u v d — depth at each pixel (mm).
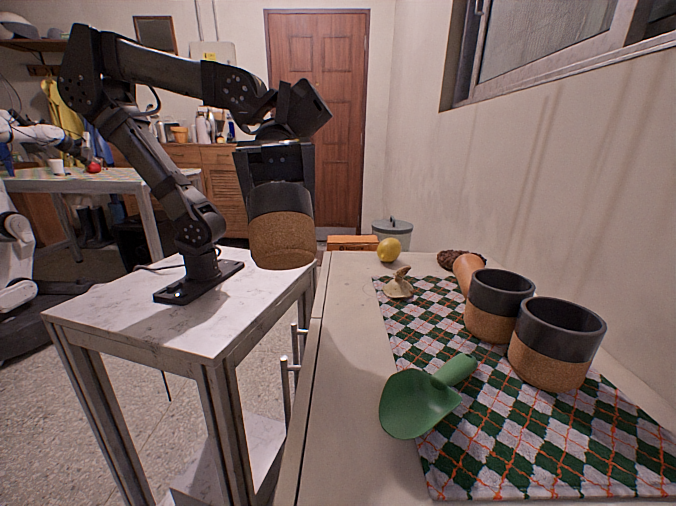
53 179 1685
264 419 902
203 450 811
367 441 283
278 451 813
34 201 2817
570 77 489
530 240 586
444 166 1112
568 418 304
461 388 339
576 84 476
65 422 1165
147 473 991
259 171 404
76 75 438
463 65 1111
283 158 394
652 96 357
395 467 261
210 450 811
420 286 575
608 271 411
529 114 598
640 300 366
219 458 478
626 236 386
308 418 321
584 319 342
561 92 509
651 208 355
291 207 326
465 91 1143
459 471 254
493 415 306
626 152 388
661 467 259
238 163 375
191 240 527
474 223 842
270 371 1430
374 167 2912
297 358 568
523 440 281
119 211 2825
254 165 397
